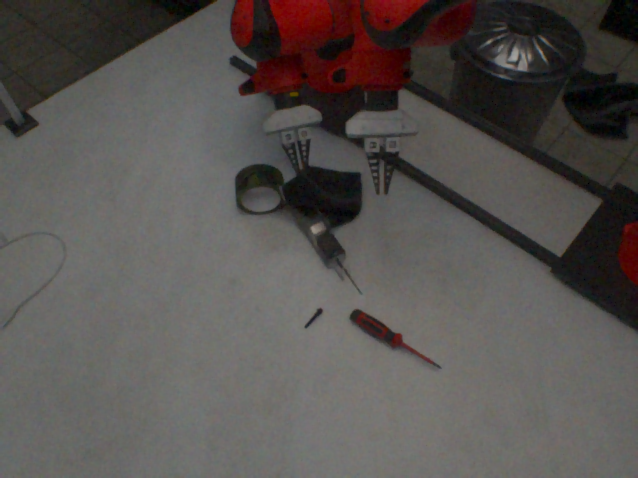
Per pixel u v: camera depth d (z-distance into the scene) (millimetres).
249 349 934
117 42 2884
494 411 869
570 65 1891
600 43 2853
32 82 2703
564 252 1012
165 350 933
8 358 926
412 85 1294
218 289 1002
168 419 866
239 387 895
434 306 978
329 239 1020
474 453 832
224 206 1113
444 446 839
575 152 2399
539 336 943
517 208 1105
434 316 967
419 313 971
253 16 794
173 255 1045
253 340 943
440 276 1014
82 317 970
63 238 1070
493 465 822
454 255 1041
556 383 894
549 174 1157
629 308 943
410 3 608
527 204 1111
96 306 983
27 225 1089
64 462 828
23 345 940
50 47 2867
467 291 996
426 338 943
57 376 907
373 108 793
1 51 2853
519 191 1131
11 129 1232
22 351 933
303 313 972
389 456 831
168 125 1251
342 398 884
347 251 1048
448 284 1004
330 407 875
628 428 851
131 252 1050
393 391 890
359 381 900
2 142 1225
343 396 885
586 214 1095
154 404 880
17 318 970
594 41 2863
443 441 843
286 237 1068
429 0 599
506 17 1982
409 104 1286
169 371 912
